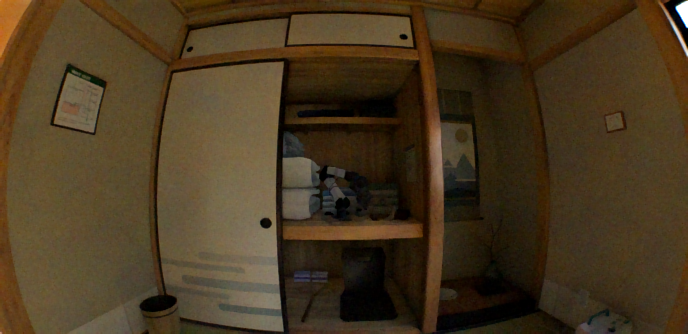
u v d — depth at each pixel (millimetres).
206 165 1131
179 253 1083
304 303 1473
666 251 431
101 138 752
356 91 1836
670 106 425
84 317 514
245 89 1174
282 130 1196
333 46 1201
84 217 649
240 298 1079
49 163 487
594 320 574
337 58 1231
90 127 676
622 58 604
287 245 1999
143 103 1009
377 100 2044
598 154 836
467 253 1692
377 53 1208
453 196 1719
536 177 1310
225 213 1116
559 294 984
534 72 1239
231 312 1068
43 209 451
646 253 526
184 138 1138
